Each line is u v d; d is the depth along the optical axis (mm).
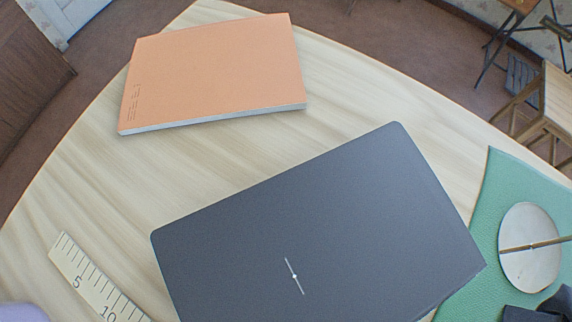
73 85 1318
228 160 270
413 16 1483
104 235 238
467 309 205
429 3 1551
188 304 177
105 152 275
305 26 1425
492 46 1408
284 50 310
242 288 183
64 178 263
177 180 262
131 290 218
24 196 253
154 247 194
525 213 237
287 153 272
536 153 1111
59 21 1355
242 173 264
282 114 289
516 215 236
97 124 290
